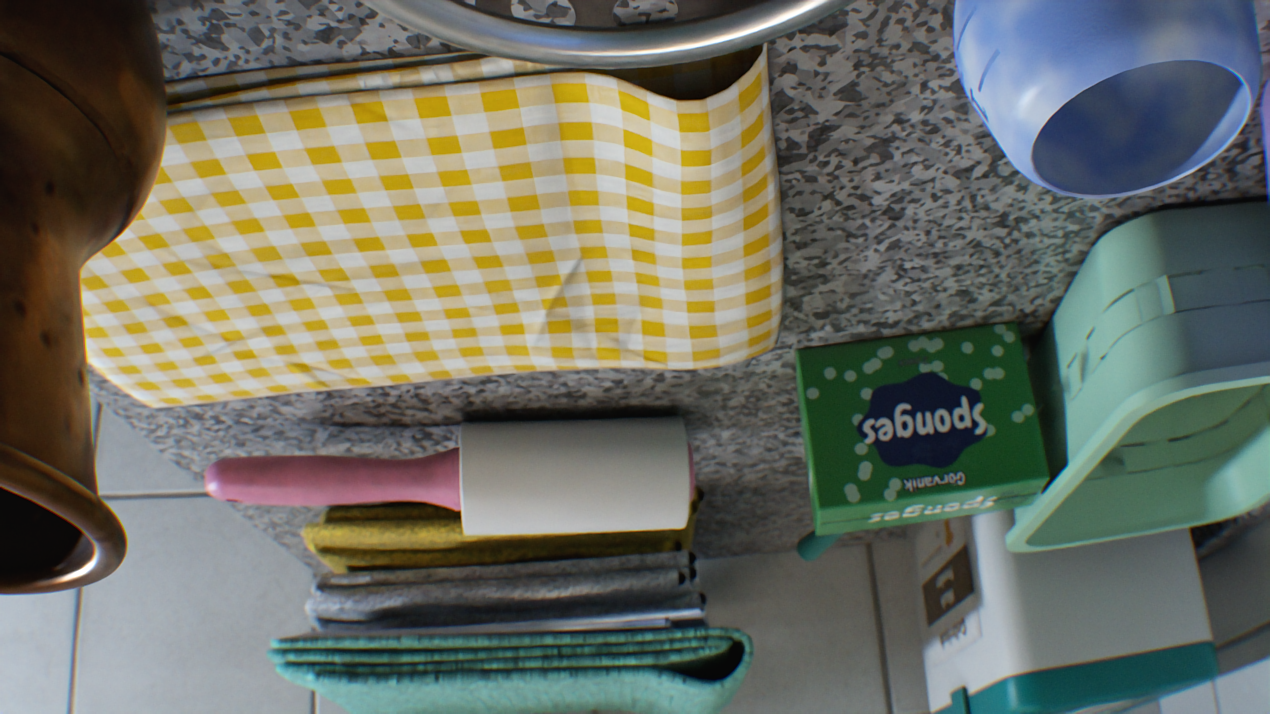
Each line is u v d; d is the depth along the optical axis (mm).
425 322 413
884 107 321
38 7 188
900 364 454
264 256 363
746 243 361
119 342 409
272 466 483
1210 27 208
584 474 484
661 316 408
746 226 352
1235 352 343
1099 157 267
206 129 298
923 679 721
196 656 756
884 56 301
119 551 191
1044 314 454
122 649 760
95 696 742
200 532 803
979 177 357
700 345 418
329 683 547
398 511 613
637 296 400
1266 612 548
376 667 551
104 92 204
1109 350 377
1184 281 360
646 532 603
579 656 555
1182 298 357
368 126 304
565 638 554
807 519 695
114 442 843
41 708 738
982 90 242
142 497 819
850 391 451
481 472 480
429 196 339
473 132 310
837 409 448
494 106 300
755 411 523
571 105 301
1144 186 254
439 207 345
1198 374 336
